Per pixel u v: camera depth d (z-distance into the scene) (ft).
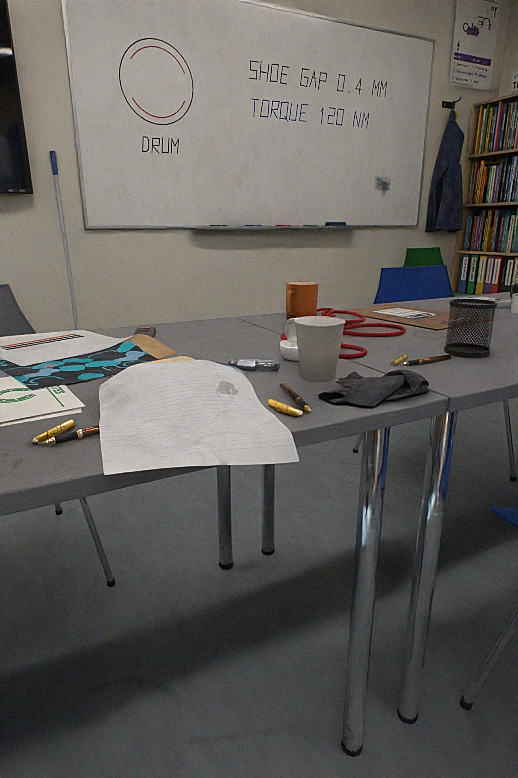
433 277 6.821
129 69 8.404
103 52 8.165
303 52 9.678
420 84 11.080
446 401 2.309
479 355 2.998
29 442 1.850
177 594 4.468
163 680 3.623
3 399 2.282
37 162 8.212
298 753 3.119
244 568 4.804
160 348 3.137
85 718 3.345
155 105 8.742
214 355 3.083
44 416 2.098
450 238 12.821
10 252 8.396
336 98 10.259
